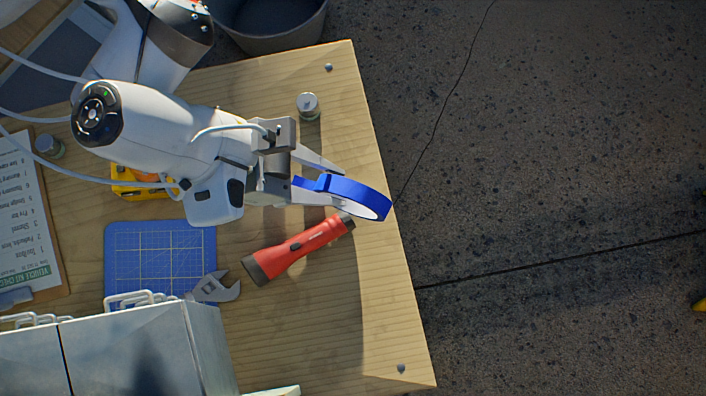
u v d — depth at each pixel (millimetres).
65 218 1310
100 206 1312
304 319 1289
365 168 1319
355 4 2192
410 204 2122
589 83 2164
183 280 1294
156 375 911
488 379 2067
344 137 1325
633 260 2104
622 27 2185
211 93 1335
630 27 2185
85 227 1308
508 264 2103
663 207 2121
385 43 2177
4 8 812
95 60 815
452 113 2152
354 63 1341
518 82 2163
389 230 1307
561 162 2136
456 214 2119
